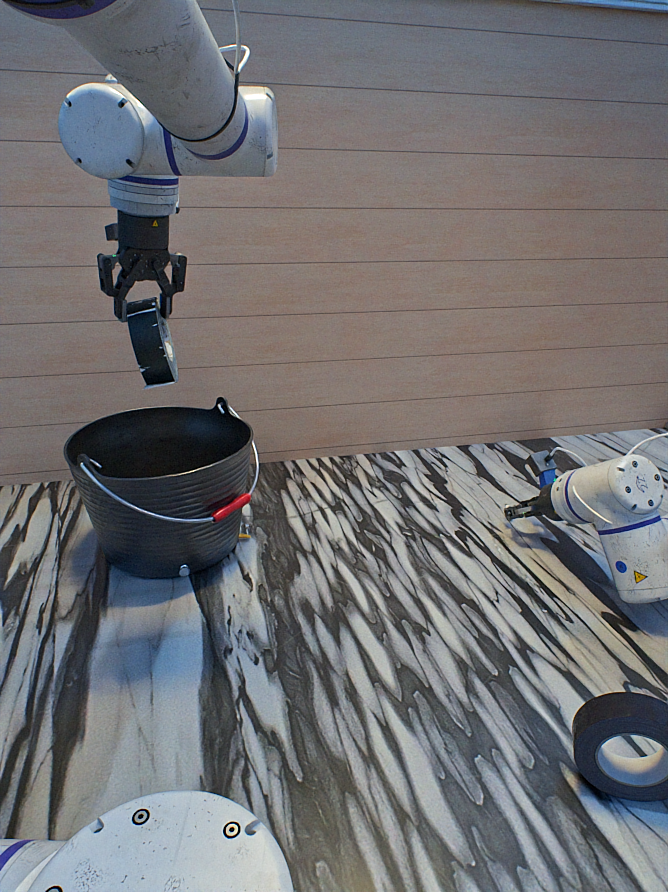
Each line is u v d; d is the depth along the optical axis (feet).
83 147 2.337
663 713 2.245
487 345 5.134
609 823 2.291
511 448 5.433
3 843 1.308
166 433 4.179
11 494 4.512
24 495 4.502
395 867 2.132
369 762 2.511
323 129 4.167
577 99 4.492
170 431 4.183
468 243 4.736
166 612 3.339
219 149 2.215
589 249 5.002
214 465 3.316
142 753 2.531
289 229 4.377
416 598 3.487
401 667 2.997
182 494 3.293
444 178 4.493
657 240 5.117
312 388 4.914
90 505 3.419
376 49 4.048
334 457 5.197
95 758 2.505
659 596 3.158
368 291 4.701
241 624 3.262
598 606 3.451
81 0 0.989
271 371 4.774
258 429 4.946
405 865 2.139
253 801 2.346
